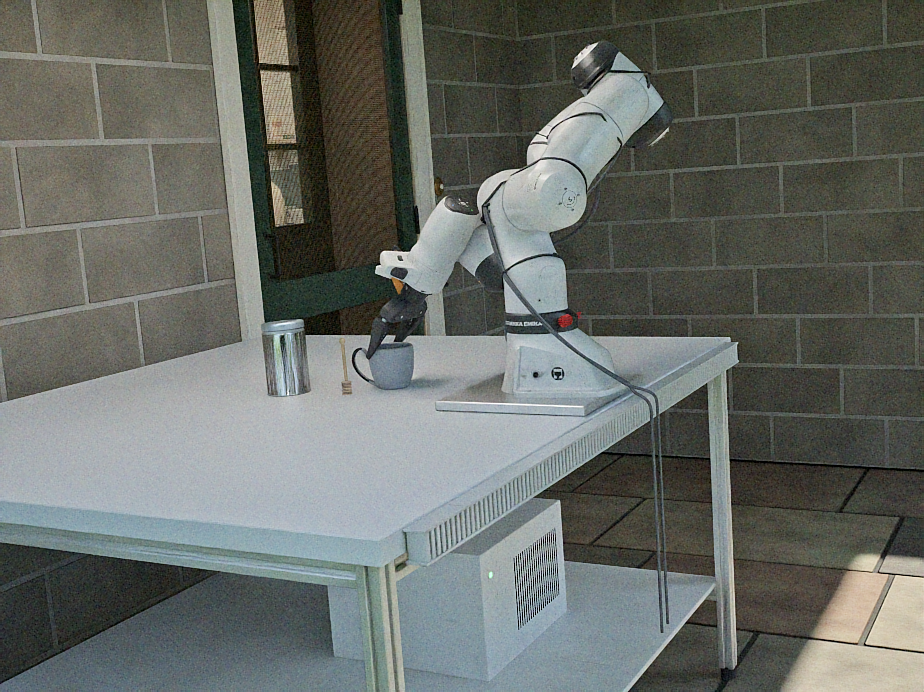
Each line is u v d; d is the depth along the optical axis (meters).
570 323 1.992
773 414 4.458
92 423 2.132
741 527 3.750
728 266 4.443
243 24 3.198
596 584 2.691
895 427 4.249
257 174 3.258
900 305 4.168
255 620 2.625
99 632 2.752
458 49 4.266
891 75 4.049
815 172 4.229
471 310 4.376
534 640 2.400
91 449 1.913
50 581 2.623
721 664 2.679
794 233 4.301
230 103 3.121
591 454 1.801
